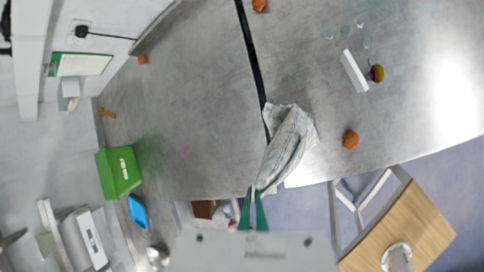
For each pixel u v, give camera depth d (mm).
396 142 410
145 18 664
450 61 290
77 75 759
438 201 878
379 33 392
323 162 527
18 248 504
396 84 390
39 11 256
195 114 696
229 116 628
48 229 689
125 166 886
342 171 501
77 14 441
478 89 246
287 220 1542
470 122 272
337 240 688
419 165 955
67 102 797
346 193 1270
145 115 871
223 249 132
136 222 1057
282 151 335
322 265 110
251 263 119
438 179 874
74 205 892
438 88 323
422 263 395
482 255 605
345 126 481
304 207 1453
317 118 518
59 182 830
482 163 640
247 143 611
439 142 337
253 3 517
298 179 572
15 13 207
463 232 741
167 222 922
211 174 702
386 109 415
